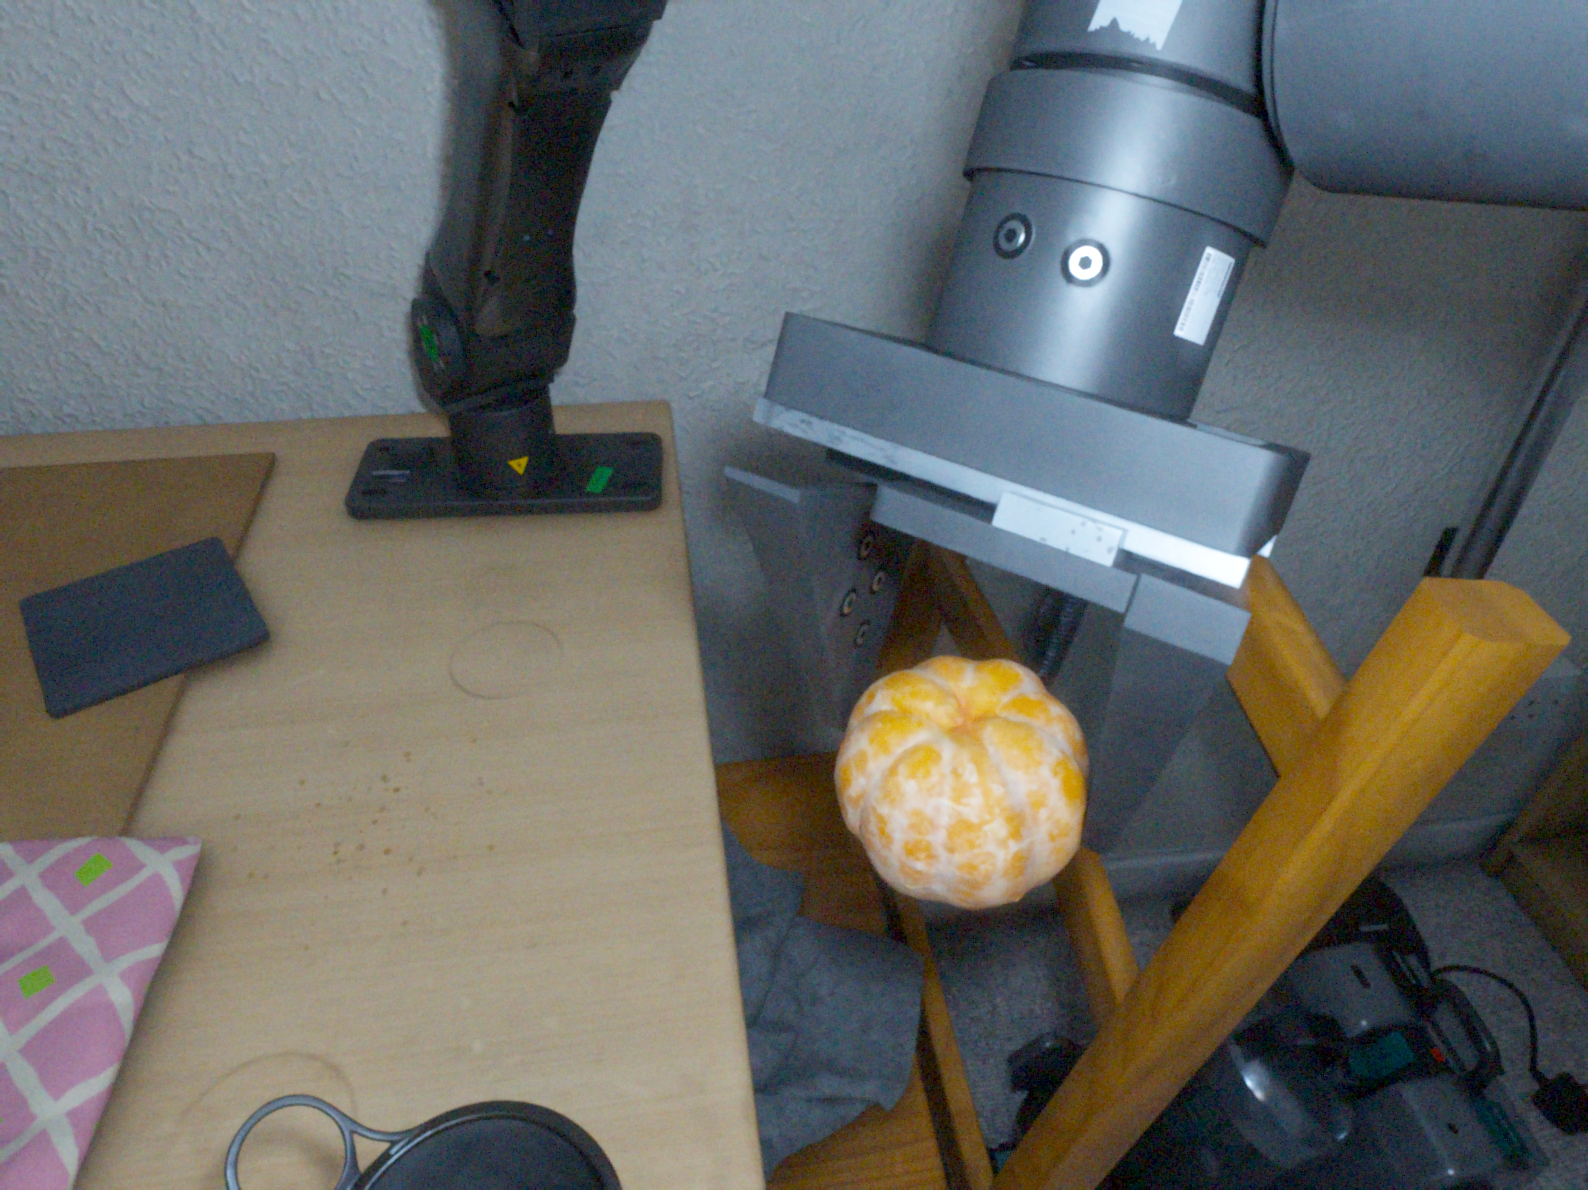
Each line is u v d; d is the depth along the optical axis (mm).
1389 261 791
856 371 206
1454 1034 982
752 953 686
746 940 694
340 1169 355
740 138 663
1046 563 188
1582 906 1224
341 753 493
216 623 541
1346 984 989
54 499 629
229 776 481
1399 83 148
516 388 607
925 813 251
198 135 616
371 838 457
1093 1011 491
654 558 609
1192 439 178
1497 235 790
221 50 590
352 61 603
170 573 570
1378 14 146
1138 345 191
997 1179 563
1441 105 146
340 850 452
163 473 652
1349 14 149
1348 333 827
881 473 228
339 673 532
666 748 500
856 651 277
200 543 591
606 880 444
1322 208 754
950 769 253
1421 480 941
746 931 705
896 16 631
